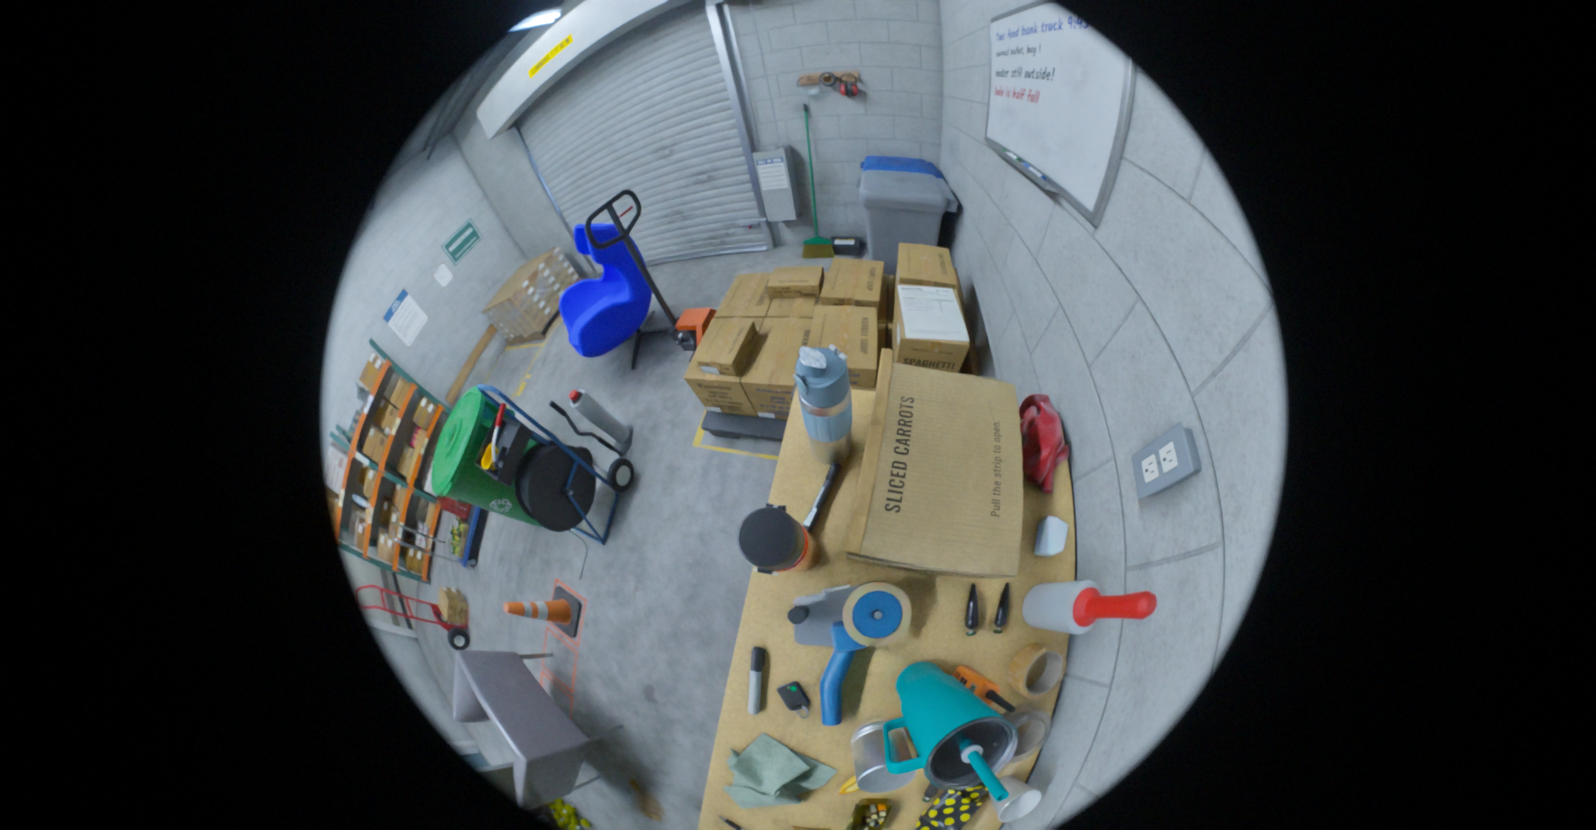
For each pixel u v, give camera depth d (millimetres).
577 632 1124
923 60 911
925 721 180
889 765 140
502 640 1025
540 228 2445
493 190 1719
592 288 1896
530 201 2047
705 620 1167
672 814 480
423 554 1219
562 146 1513
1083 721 156
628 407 1872
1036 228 584
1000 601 366
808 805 212
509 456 831
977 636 354
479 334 2419
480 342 2442
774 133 1654
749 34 874
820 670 369
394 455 1167
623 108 1321
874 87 1201
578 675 977
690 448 1644
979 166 904
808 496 524
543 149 1472
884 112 1367
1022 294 735
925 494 377
